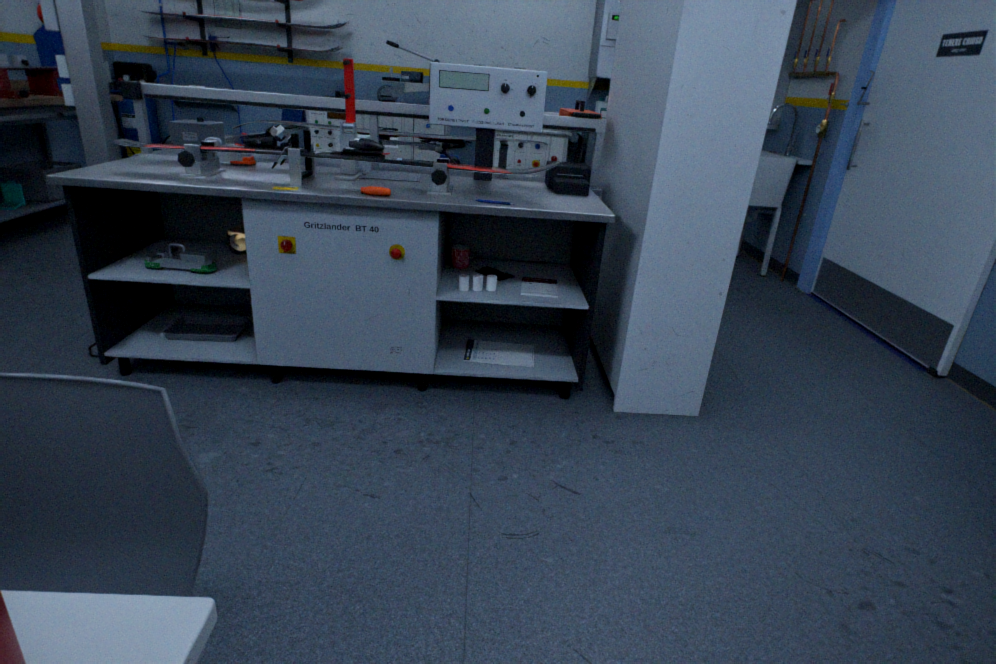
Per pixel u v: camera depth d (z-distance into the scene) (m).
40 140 4.390
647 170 2.106
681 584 1.566
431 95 2.408
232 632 1.336
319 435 2.074
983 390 2.706
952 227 2.883
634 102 2.348
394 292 2.211
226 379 2.387
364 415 2.216
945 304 2.898
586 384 2.583
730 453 2.164
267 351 2.293
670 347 2.273
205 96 2.555
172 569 0.837
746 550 1.703
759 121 1.954
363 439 2.072
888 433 2.386
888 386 2.795
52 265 3.468
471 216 2.668
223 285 2.184
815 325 3.499
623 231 2.402
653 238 2.102
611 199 2.657
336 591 1.462
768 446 2.228
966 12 2.876
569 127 2.613
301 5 5.132
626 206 2.377
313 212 2.086
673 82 1.900
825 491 1.994
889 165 3.356
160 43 5.221
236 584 1.459
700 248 2.121
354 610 1.414
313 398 2.302
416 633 1.369
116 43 5.212
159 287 2.652
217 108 5.442
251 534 1.616
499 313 2.857
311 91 5.405
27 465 0.813
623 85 2.555
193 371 2.428
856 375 2.884
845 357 3.082
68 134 4.740
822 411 2.516
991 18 2.730
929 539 1.807
